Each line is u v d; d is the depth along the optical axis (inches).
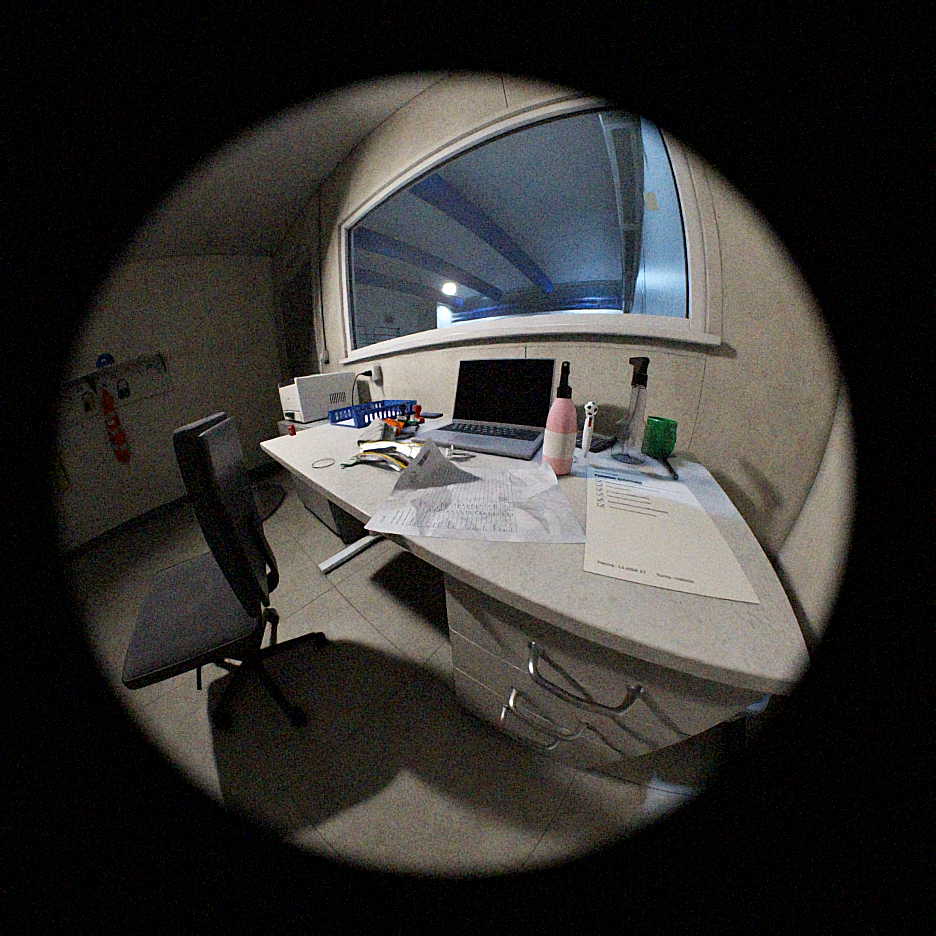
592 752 9.99
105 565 30.06
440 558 9.75
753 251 8.18
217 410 75.04
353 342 57.03
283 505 69.35
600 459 19.03
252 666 20.59
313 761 14.23
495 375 28.08
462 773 14.80
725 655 3.65
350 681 24.63
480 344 34.68
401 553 49.68
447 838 8.20
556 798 10.93
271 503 64.14
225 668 21.81
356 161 30.04
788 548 13.54
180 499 67.37
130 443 46.86
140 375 44.67
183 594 15.93
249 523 18.92
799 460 12.03
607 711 5.86
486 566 8.99
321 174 34.88
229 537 13.21
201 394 67.78
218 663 22.10
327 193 39.27
